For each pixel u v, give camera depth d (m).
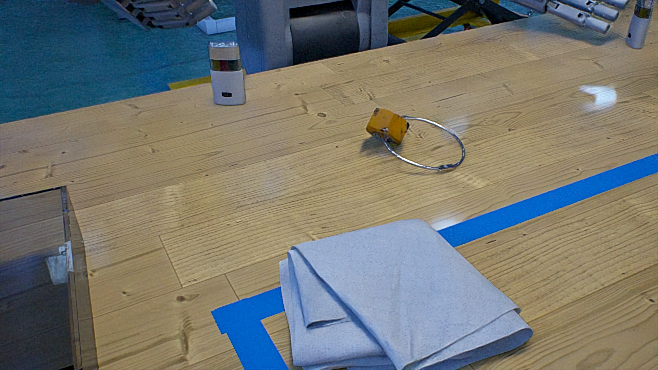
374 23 0.926
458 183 0.501
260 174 0.522
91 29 3.380
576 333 0.354
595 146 0.551
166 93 0.685
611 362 0.335
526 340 0.345
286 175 0.520
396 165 0.530
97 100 2.506
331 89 0.684
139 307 0.382
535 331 0.356
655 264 0.406
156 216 0.470
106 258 0.426
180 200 0.489
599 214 0.458
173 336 0.360
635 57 0.746
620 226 0.444
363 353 0.328
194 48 3.058
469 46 0.799
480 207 0.470
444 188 0.495
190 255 0.427
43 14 3.666
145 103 0.662
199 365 0.340
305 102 0.654
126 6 0.690
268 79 0.715
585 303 0.375
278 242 0.437
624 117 0.601
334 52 0.934
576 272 0.401
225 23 3.263
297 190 0.498
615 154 0.537
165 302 0.385
